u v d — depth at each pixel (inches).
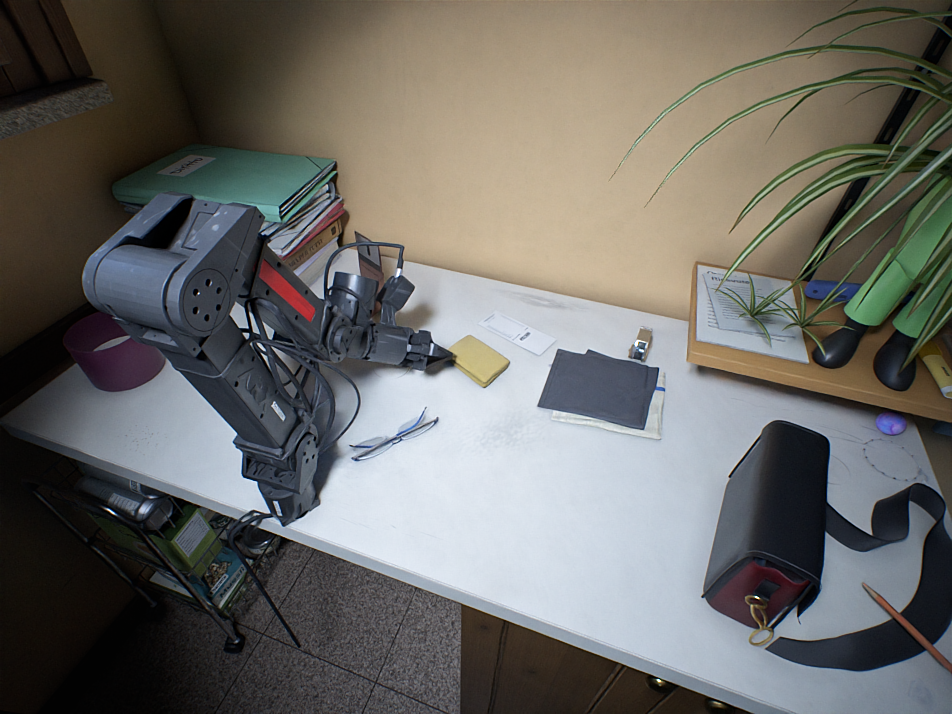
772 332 28.76
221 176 35.77
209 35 36.45
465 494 26.70
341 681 46.24
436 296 39.55
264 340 18.51
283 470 24.78
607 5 27.56
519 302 39.21
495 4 29.28
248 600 51.26
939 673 21.03
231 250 15.49
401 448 28.79
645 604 22.78
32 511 37.04
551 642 26.73
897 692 20.49
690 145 30.66
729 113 28.93
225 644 47.15
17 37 29.34
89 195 35.31
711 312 30.21
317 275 40.85
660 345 35.83
